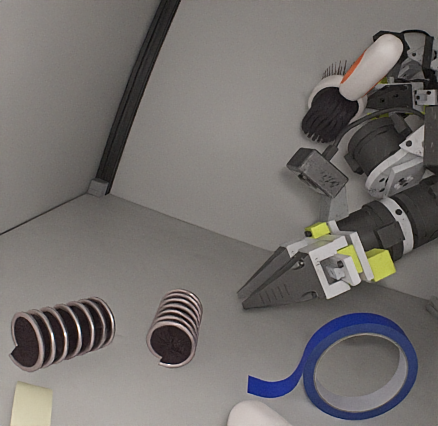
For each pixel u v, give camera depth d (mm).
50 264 434
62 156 578
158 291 490
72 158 625
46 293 373
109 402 268
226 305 527
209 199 846
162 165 829
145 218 759
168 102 817
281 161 852
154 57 781
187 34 807
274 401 352
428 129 405
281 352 454
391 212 405
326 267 343
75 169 657
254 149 844
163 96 815
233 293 576
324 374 434
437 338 672
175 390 316
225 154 840
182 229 785
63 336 273
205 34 810
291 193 861
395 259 409
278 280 352
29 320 257
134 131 817
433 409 420
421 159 437
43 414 167
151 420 268
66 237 526
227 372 374
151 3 718
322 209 414
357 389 422
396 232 390
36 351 252
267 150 847
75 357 301
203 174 839
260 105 836
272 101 838
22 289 358
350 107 518
